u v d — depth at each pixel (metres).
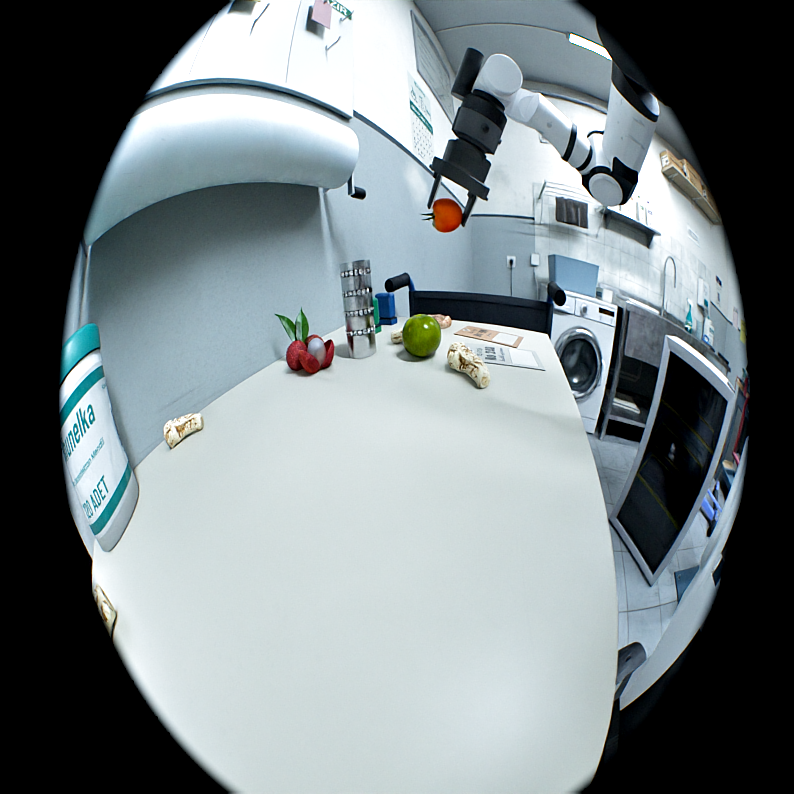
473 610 0.075
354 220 0.513
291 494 0.132
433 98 0.794
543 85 0.814
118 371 0.093
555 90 0.773
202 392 0.247
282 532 0.109
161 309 0.158
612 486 0.935
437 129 0.895
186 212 0.155
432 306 0.673
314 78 0.244
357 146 0.299
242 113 0.110
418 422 0.191
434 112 0.831
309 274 0.423
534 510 0.108
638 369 1.274
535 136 1.145
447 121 1.019
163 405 0.180
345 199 0.467
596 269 1.034
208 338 0.247
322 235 0.431
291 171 0.236
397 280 0.587
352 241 0.523
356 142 0.295
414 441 0.171
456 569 0.091
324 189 0.395
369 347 0.331
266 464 0.155
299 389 0.264
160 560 0.062
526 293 1.776
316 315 0.462
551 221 1.406
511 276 1.774
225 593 0.070
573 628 0.052
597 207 1.029
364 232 0.558
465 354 0.249
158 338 0.161
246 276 0.293
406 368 0.287
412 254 0.833
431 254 1.008
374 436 0.180
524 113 0.223
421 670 0.058
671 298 0.804
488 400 0.210
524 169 1.347
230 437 0.186
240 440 0.182
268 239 0.315
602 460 1.126
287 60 0.165
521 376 0.247
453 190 1.230
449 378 0.254
